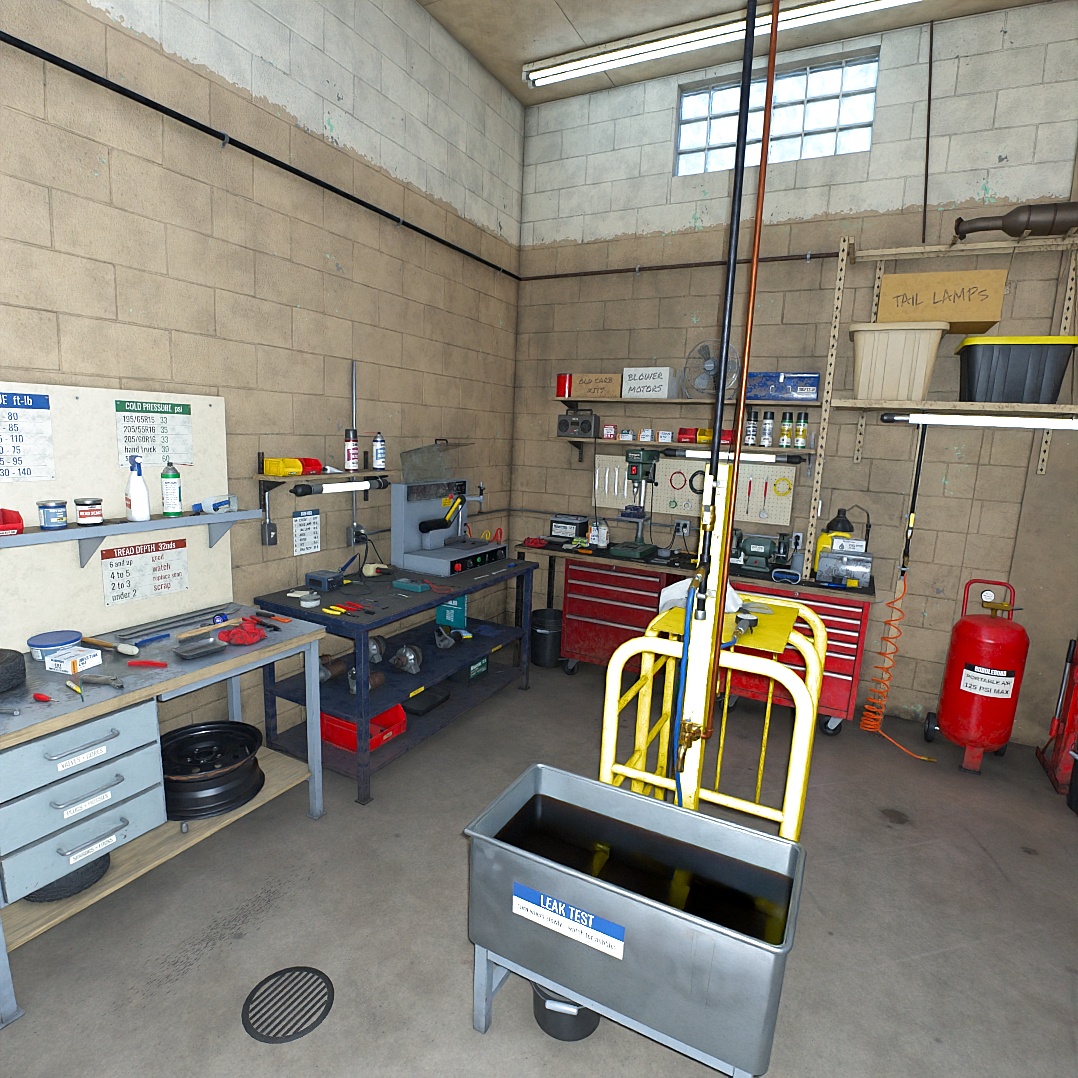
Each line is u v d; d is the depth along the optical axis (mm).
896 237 3528
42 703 1725
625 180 4216
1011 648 3061
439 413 4031
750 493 4094
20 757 1602
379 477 3441
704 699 1704
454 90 3753
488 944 1633
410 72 3399
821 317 3772
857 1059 1661
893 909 2234
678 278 4143
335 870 2330
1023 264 3268
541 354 4693
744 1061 1326
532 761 3192
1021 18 3112
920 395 3233
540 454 4813
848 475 3823
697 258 4067
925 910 2231
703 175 3976
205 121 2423
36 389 2018
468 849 2490
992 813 2857
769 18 3244
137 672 1976
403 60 3340
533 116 4461
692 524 4328
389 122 3310
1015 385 3024
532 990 1854
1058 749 3127
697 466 4234
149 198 2276
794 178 3732
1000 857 2539
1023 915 2210
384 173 3329
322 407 3157
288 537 3066
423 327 3787
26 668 1957
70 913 1787
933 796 2991
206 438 2589
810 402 3602
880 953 2031
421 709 3446
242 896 2171
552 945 1532
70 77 1992
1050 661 3440
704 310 4093
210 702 2783
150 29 2188
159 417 2399
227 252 2586
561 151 4403
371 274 3342
